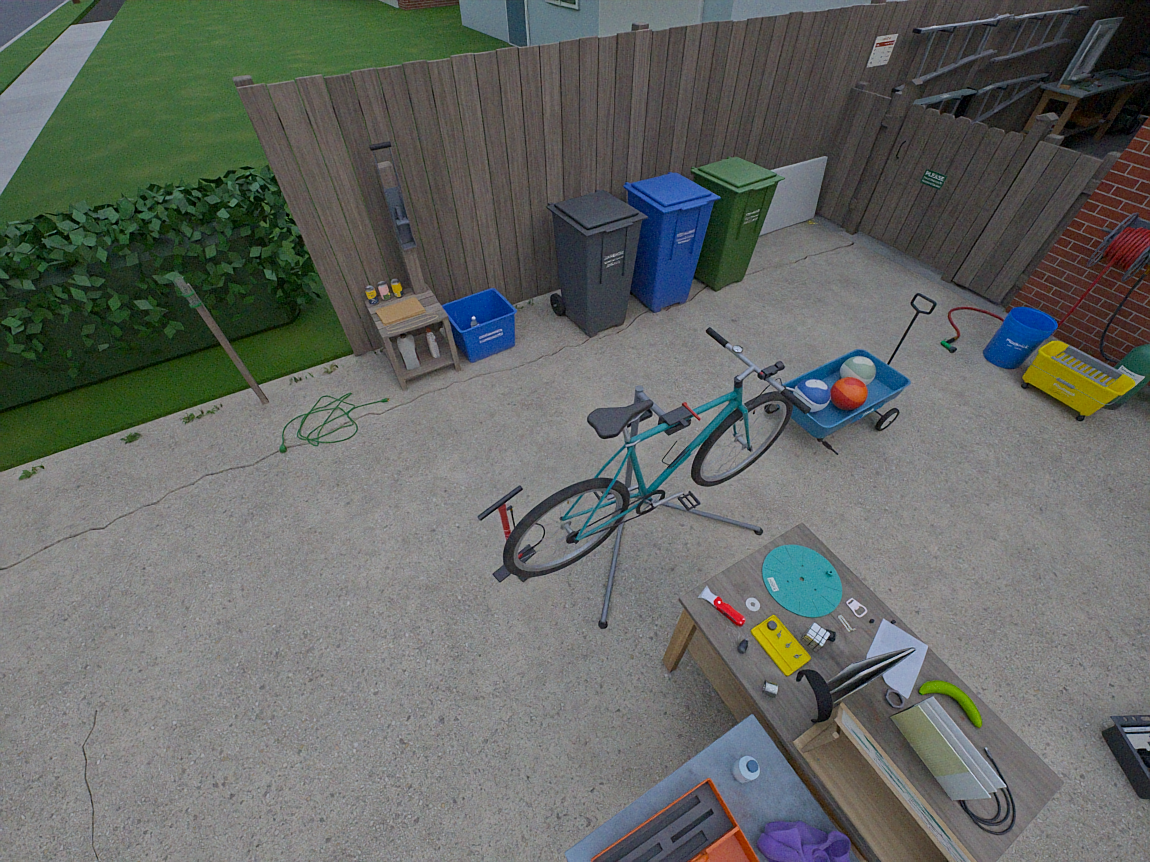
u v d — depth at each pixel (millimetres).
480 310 3857
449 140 3063
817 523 2737
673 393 3459
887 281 4392
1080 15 5422
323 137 2723
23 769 1997
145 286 3225
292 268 4068
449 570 2587
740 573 1766
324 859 1804
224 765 2009
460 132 3064
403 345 3367
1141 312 3321
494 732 2082
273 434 3263
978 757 1220
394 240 3305
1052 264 3657
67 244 2899
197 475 3041
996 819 1272
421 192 3187
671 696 2164
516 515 2808
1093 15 5545
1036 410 3290
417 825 1872
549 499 1929
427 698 2175
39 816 1889
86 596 2513
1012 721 2062
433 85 2823
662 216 3418
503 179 3403
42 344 3078
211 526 2790
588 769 1987
